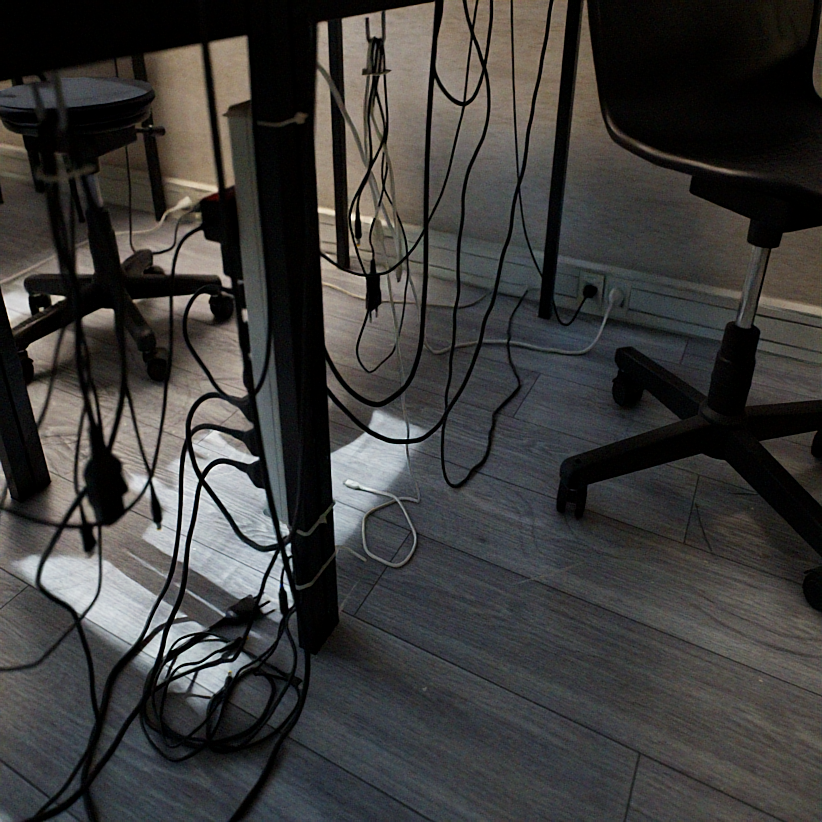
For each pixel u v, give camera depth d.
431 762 0.853
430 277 2.042
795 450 1.367
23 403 1.198
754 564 1.121
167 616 1.033
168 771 0.843
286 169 0.696
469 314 1.846
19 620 1.026
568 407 1.488
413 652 0.983
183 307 1.875
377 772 0.843
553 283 1.788
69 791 0.823
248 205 0.732
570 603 1.055
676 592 1.073
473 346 1.705
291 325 0.761
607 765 0.851
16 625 1.019
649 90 1.104
